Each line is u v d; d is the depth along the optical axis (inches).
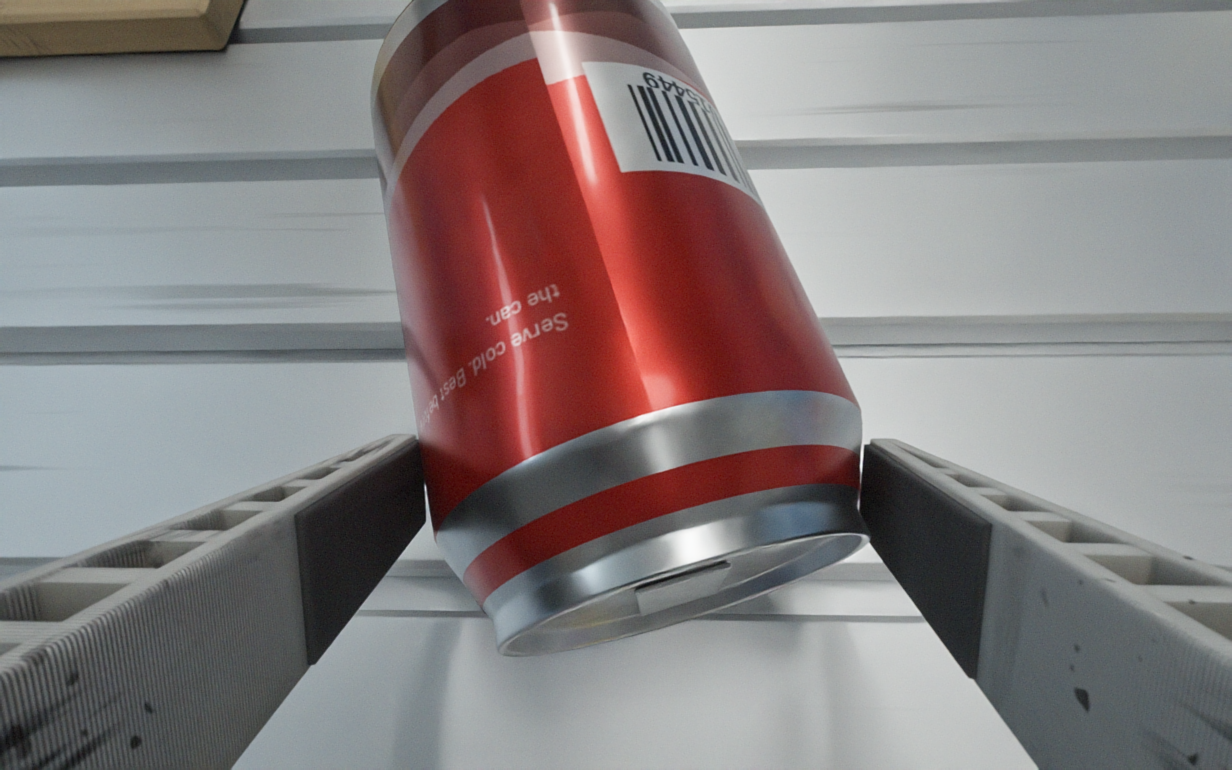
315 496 2.77
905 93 7.19
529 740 4.67
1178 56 7.23
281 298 6.42
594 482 2.88
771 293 3.41
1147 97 6.99
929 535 2.97
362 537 3.13
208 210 6.95
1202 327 5.98
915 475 3.19
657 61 4.13
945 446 5.45
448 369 3.40
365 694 4.85
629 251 3.24
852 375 5.76
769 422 3.00
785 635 4.88
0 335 6.48
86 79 7.95
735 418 2.94
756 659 4.82
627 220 3.33
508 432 3.04
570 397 2.96
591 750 4.62
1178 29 7.41
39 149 7.47
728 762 4.55
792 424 3.07
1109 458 5.33
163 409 5.95
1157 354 5.74
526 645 3.96
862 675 4.74
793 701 4.69
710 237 3.41
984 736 4.54
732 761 4.55
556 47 3.91
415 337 3.77
